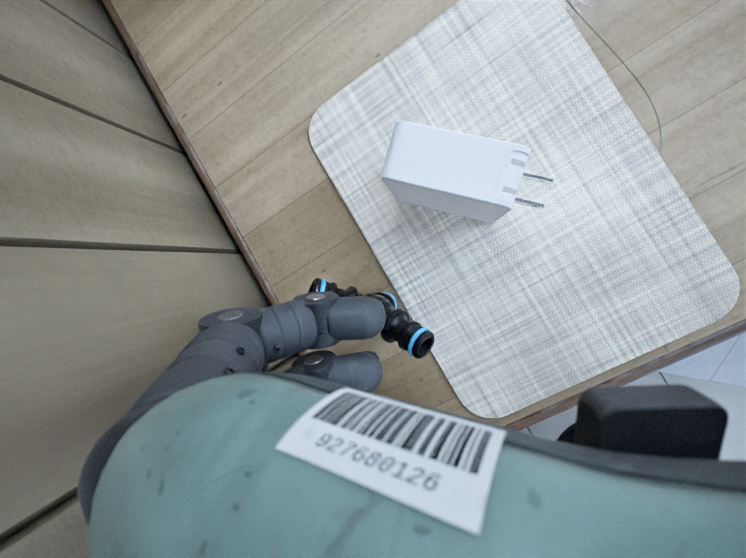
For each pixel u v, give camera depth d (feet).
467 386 0.744
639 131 0.647
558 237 0.688
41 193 0.486
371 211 0.766
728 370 2.167
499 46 0.690
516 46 0.683
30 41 0.623
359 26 0.755
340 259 0.797
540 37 0.673
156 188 0.721
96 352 0.438
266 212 0.829
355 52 0.760
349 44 0.762
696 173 0.638
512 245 0.707
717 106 0.625
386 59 0.739
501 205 0.502
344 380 0.452
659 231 0.650
